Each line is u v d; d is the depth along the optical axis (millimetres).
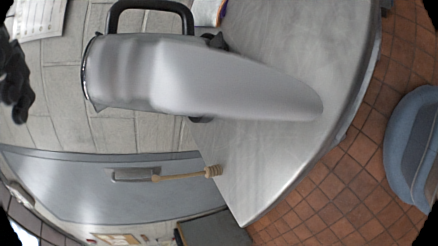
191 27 209
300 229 733
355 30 54
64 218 491
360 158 488
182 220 1250
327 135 83
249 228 1244
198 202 1093
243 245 1087
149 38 161
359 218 377
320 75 87
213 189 1053
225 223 1326
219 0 200
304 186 805
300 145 103
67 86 284
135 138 520
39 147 267
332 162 651
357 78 62
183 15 196
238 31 179
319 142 88
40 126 252
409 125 180
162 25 357
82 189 488
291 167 109
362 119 500
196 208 1163
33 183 255
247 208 154
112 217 736
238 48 180
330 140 92
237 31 181
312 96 71
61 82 263
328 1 65
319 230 595
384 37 297
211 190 1049
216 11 209
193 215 1255
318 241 562
